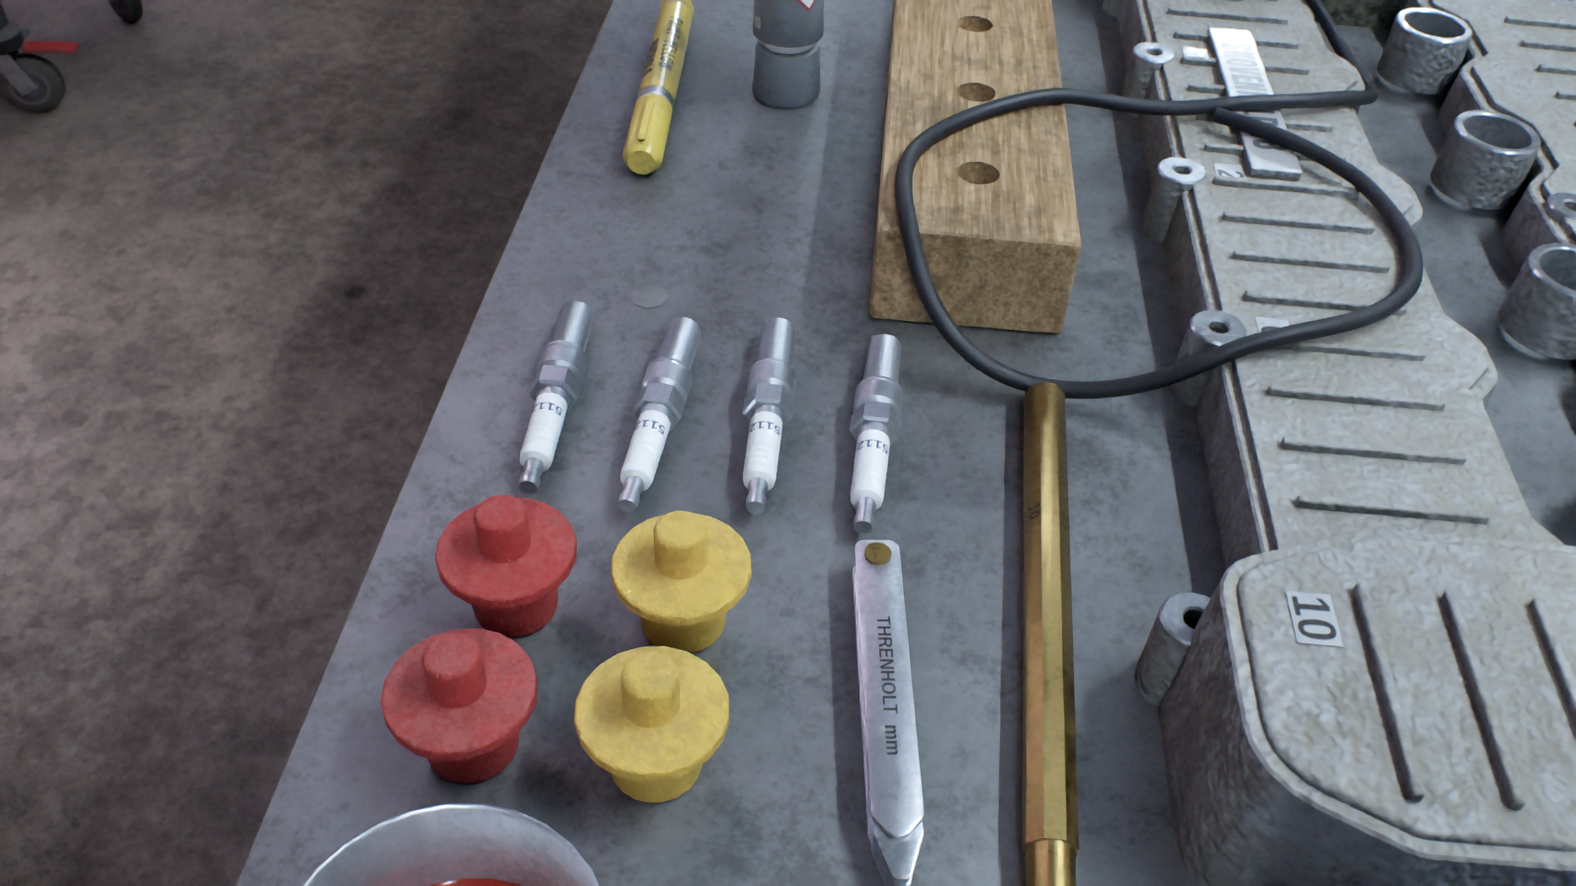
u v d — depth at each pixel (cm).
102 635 134.1
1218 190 49.6
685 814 32.8
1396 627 31.2
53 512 146.0
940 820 32.9
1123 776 34.0
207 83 216.1
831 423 43.3
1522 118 55.0
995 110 49.8
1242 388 41.3
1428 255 51.8
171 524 145.5
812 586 38.3
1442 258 51.7
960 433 43.2
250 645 134.0
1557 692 29.9
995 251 44.8
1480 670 29.9
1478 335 48.2
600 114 57.1
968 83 52.2
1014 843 32.5
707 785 33.4
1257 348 41.9
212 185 194.3
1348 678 30.0
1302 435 39.8
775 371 42.8
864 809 33.1
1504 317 47.8
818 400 44.1
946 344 46.5
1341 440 39.7
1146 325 47.8
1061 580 37.1
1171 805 33.4
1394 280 45.8
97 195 191.4
